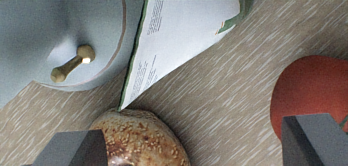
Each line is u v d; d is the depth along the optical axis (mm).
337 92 359
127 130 442
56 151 88
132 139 441
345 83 360
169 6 313
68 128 500
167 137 444
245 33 423
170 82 455
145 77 325
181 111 459
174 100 458
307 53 412
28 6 356
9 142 526
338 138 84
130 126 443
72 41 430
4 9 334
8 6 338
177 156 441
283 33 414
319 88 359
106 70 443
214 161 461
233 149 453
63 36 424
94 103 484
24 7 352
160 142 440
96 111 486
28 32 350
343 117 363
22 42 343
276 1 409
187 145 466
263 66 426
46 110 503
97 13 422
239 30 424
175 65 346
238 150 452
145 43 308
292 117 95
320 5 400
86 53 428
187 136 463
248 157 450
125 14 423
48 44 377
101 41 429
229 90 440
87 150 88
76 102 490
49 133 508
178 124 463
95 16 422
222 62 436
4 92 341
